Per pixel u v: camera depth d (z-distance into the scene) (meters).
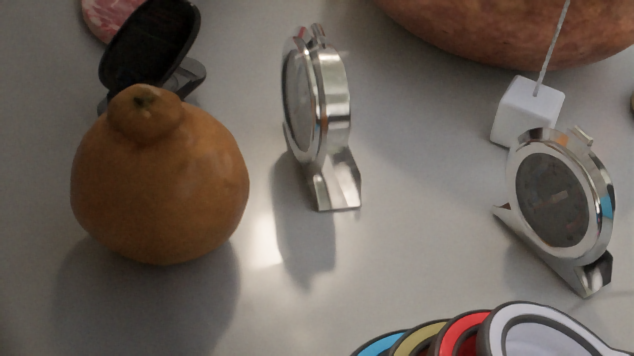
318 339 0.386
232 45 0.513
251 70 0.502
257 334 0.379
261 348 0.375
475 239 0.457
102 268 0.380
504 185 0.494
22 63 0.453
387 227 0.445
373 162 0.477
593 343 0.331
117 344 0.357
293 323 0.388
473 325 0.312
